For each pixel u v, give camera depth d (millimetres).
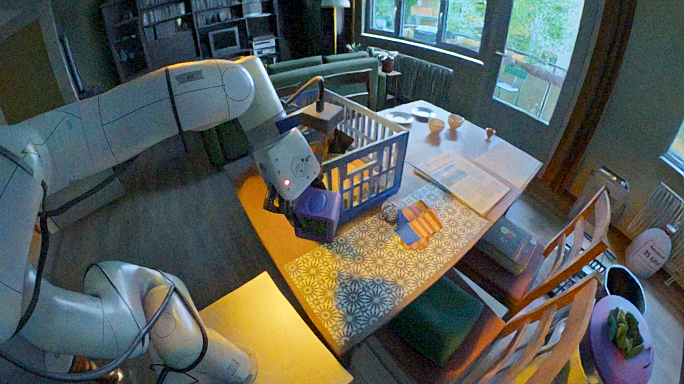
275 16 3899
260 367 501
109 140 182
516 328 660
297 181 423
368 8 3112
